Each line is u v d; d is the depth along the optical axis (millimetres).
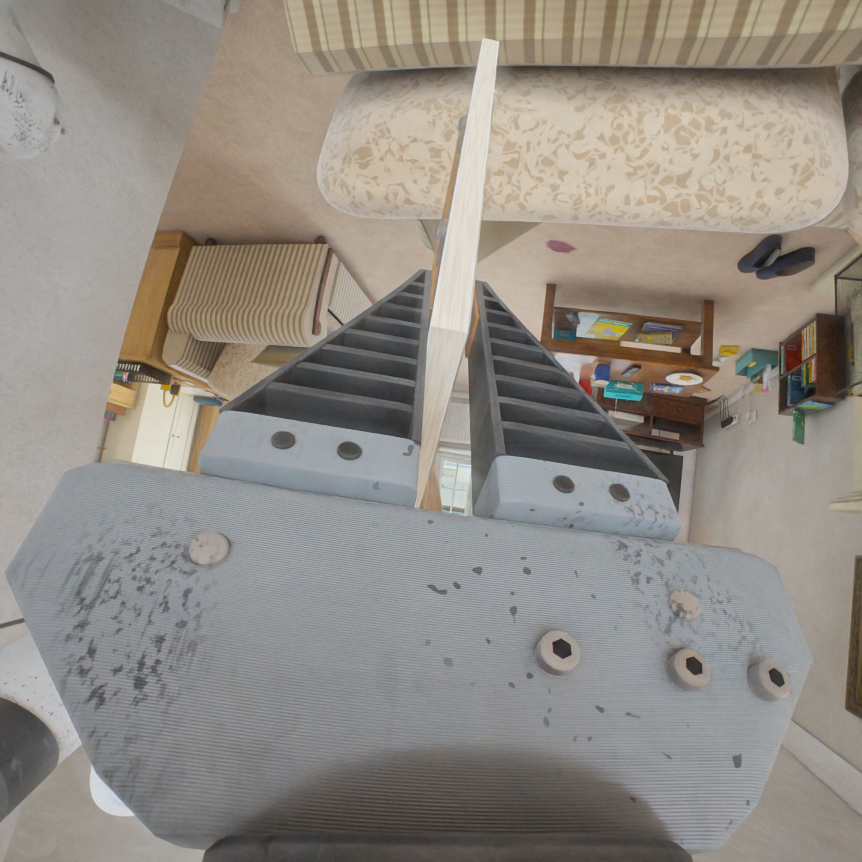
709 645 73
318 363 116
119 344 1057
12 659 300
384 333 132
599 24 486
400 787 51
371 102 651
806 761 2124
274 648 59
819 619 2331
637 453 109
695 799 55
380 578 70
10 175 771
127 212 1015
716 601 80
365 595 68
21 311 821
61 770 1327
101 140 921
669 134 550
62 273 888
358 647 62
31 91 440
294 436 89
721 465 4165
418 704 58
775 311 2519
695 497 4801
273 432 89
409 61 571
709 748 60
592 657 68
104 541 64
